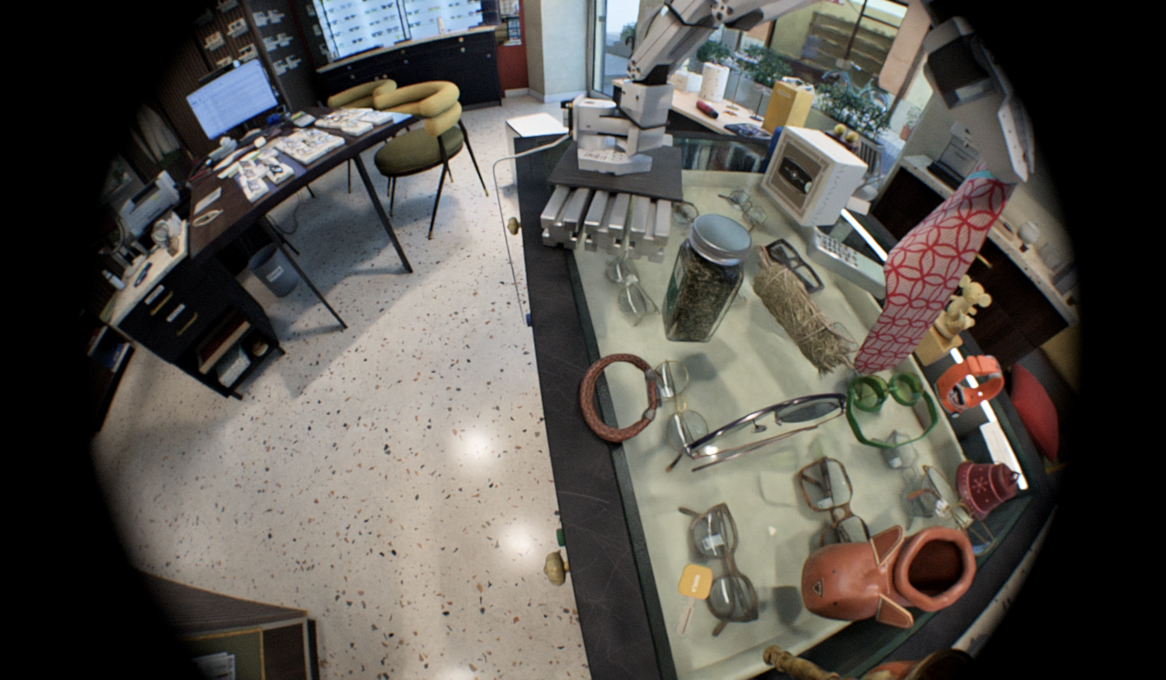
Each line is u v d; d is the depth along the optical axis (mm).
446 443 1093
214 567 699
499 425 1138
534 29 2506
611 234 321
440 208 1896
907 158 741
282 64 1772
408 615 756
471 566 866
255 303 1248
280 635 508
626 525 203
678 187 349
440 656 693
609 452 232
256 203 746
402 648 691
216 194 871
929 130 779
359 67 2265
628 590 178
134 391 1080
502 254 1631
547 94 3026
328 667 606
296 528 860
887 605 120
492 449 1088
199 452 954
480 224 1781
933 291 158
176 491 827
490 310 1426
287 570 768
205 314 828
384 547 872
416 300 1462
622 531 200
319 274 1595
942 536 126
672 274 261
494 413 1163
